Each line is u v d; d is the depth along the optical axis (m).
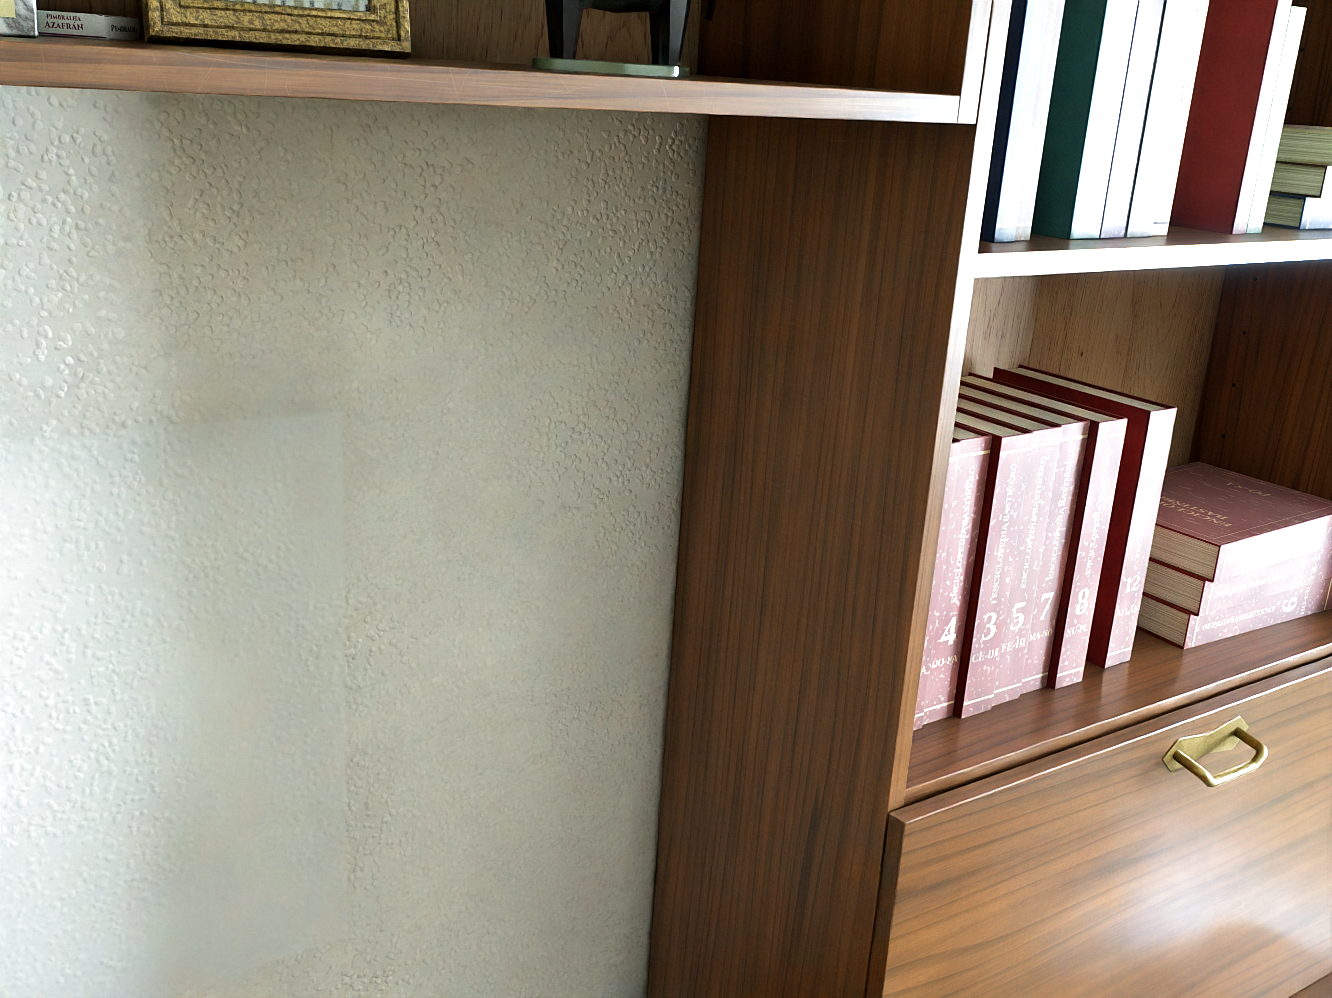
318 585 1.054
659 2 0.839
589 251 1.107
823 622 1.082
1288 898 1.469
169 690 1.009
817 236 1.030
